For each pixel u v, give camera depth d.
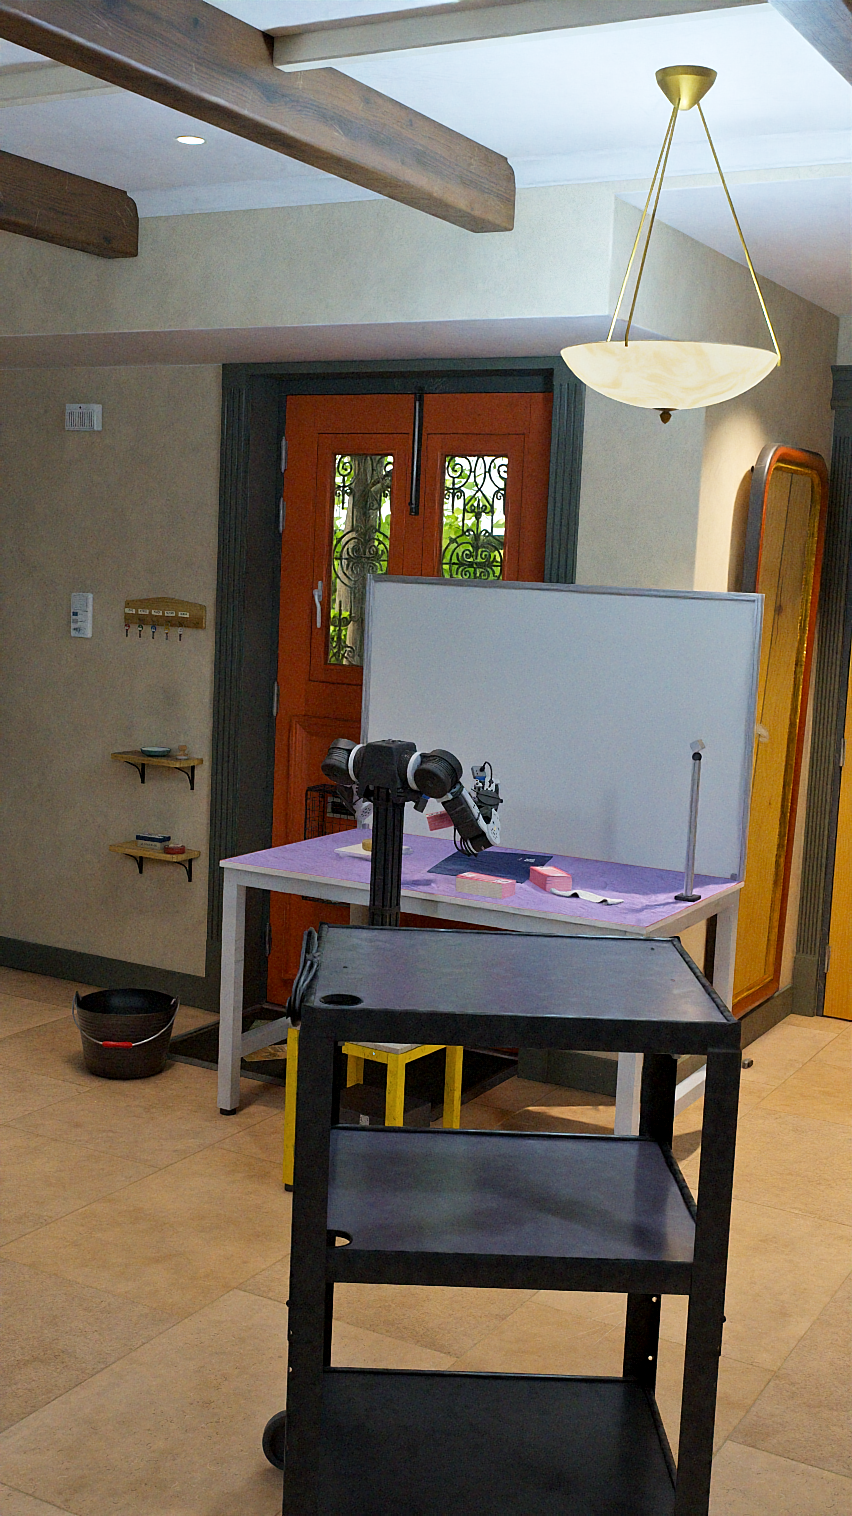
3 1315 3.689
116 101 3.990
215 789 6.069
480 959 2.818
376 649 5.575
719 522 5.260
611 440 5.210
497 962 2.802
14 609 6.511
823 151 4.019
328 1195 2.739
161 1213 4.288
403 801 4.330
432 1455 2.835
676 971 2.796
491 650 5.362
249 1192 4.453
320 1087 2.470
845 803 6.342
